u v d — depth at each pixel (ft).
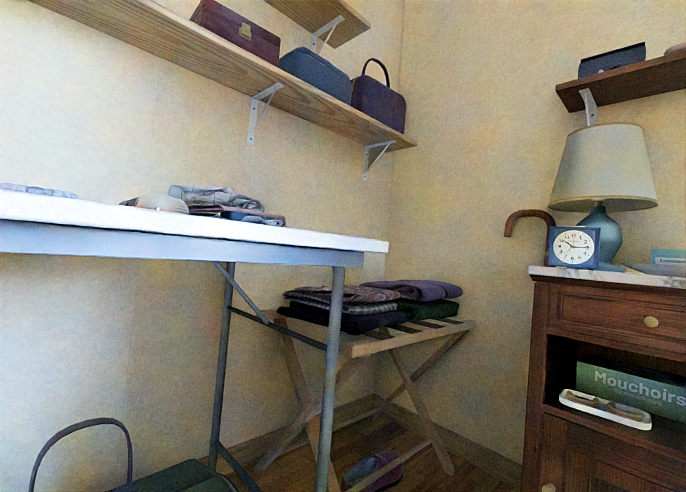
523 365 3.387
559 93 2.929
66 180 2.290
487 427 3.588
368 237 4.554
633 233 2.856
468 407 3.757
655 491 1.848
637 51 2.691
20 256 2.142
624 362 2.725
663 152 2.763
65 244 0.962
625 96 2.889
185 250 1.199
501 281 3.619
